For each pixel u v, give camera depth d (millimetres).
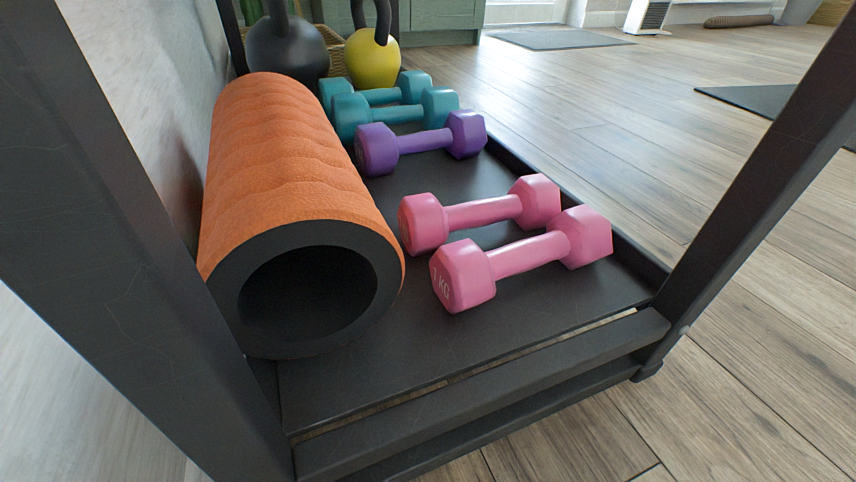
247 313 251
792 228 648
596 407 379
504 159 572
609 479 327
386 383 274
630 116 1086
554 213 405
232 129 319
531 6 2363
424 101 614
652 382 403
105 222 87
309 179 244
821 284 536
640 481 326
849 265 572
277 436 209
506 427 332
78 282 93
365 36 772
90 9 260
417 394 384
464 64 1535
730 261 282
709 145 931
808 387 404
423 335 309
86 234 87
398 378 277
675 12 2654
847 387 405
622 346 317
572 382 366
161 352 118
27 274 87
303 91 434
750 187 256
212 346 133
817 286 532
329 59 763
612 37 2163
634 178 778
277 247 212
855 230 649
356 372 280
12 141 71
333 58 969
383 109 601
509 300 343
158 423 138
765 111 1133
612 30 2389
